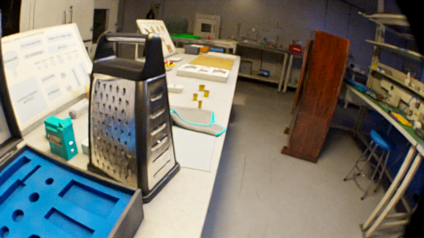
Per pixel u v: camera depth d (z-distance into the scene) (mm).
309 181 1622
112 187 275
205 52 1951
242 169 1723
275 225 1200
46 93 530
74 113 534
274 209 1331
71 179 273
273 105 3232
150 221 291
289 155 1964
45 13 1291
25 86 451
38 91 500
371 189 1491
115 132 304
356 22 3383
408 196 1301
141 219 284
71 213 218
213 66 1322
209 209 1305
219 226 1183
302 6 3623
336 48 1412
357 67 3547
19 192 227
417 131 800
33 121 453
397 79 1504
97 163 347
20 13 994
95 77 297
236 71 1305
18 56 426
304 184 1585
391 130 3102
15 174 259
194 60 1449
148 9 4323
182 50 1930
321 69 1544
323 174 1717
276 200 1413
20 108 425
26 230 165
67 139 367
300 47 3803
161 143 335
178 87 806
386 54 3420
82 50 726
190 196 352
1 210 179
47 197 227
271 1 3748
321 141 1773
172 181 380
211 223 1200
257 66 4452
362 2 2707
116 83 281
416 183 1481
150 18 4184
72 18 1692
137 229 271
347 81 1986
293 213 1294
